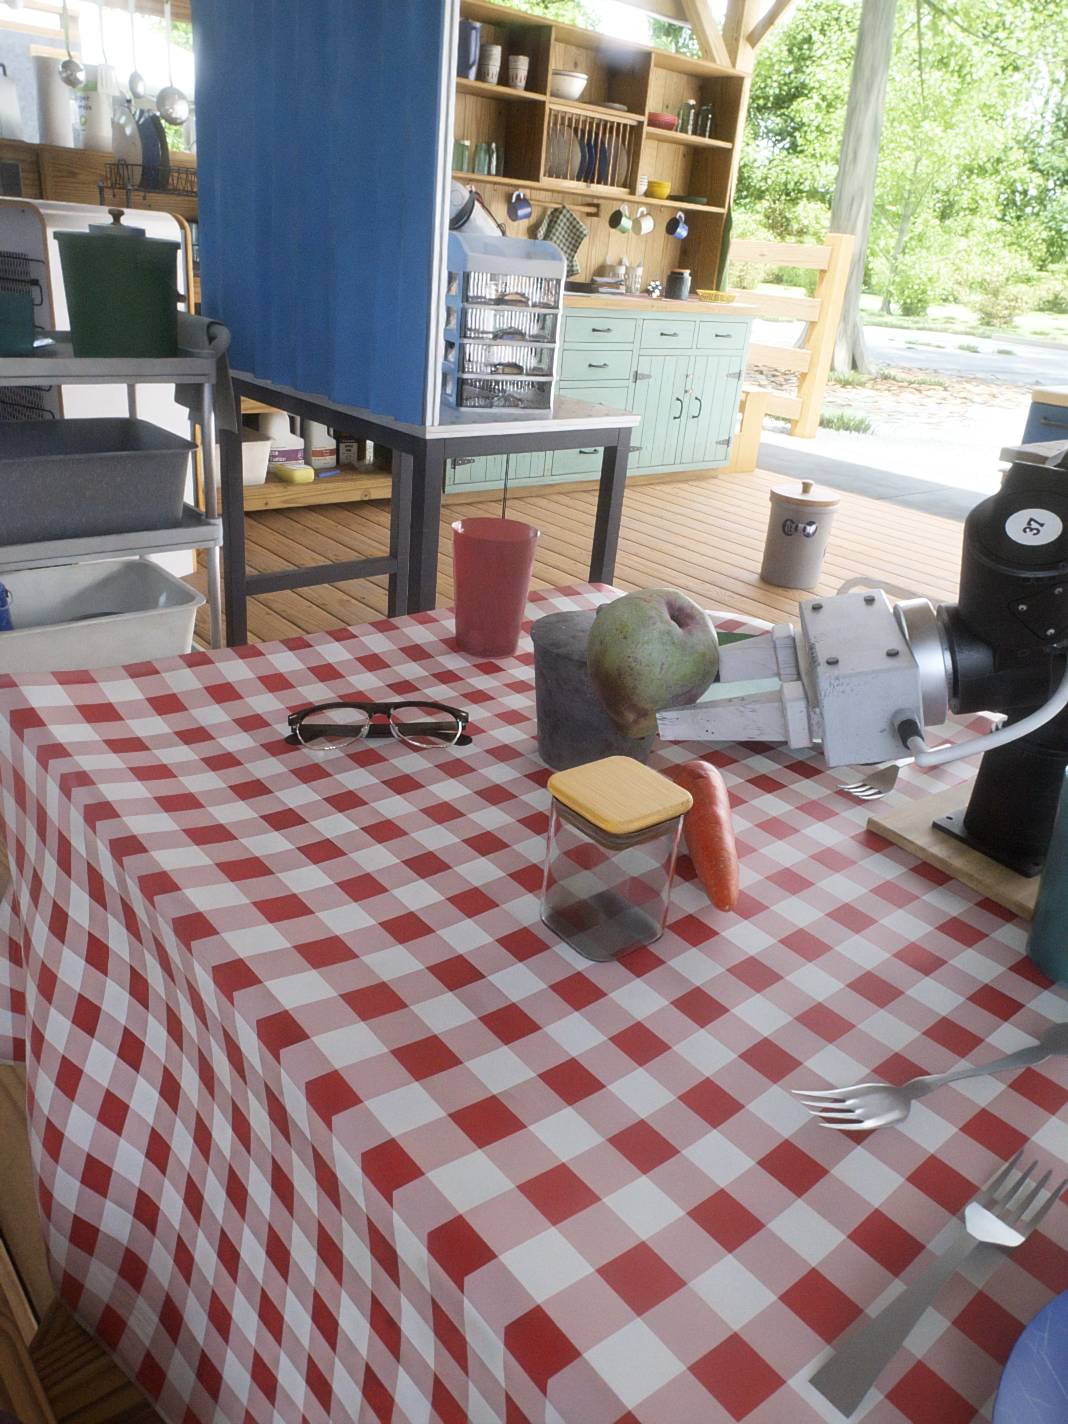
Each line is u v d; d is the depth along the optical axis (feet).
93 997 2.391
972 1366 1.318
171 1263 2.253
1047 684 1.685
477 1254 1.348
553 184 15.627
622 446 7.762
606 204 17.365
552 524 14.950
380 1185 1.451
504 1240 1.377
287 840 2.278
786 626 1.972
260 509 13.631
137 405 7.939
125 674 2.880
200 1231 2.148
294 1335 1.896
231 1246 2.045
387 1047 1.700
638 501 16.799
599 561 8.126
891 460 22.594
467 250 6.757
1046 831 2.386
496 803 2.517
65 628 7.003
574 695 2.558
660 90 17.217
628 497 16.967
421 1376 1.571
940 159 90.019
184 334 7.408
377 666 3.188
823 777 2.800
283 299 7.259
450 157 5.917
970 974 2.063
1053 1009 1.986
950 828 2.500
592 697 2.542
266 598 10.999
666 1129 1.629
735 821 2.540
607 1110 1.652
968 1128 1.688
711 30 17.795
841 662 1.673
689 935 2.099
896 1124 1.675
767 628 3.740
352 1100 1.567
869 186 35.758
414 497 6.793
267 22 6.726
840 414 26.597
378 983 1.860
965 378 40.828
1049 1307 1.327
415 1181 1.443
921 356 52.409
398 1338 1.604
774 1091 1.725
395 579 10.324
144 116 11.533
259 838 2.268
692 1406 1.208
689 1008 1.896
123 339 6.563
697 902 2.208
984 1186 1.583
